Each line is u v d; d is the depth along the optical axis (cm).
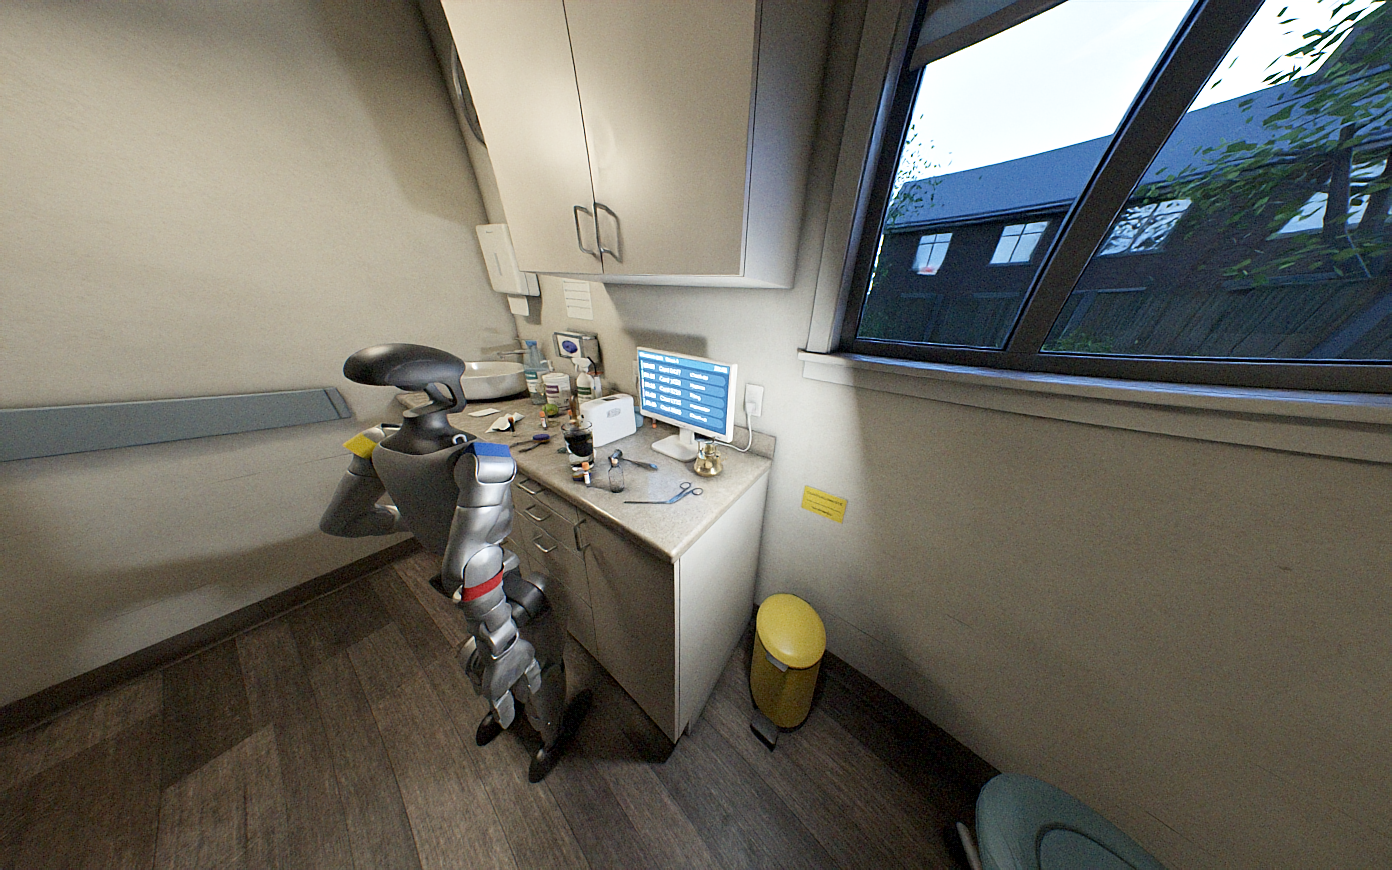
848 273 83.8
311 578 148.6
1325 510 57.7
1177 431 60.1
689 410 103.8
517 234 99.3
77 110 103.3
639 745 104.6
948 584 90.2
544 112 77.5
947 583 90.2
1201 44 57.8
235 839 96.3
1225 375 64.1
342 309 134.3
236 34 114.7
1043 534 74.9
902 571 96.5
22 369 104.7
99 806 105.1
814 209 79.7
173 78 109.5
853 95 69.0
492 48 80.2
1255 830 75.8
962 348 81.9
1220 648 68.1
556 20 68.3
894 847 92.4
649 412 115.9
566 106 73.4
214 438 123.0
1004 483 75.5
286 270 124.3
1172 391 57.9
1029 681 87.3
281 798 100.7
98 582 119.3
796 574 121.3
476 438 66.1
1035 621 81.8
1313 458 56.5
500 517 71.3
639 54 60.5
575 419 117.6
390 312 143.7
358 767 103.7
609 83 65.7
